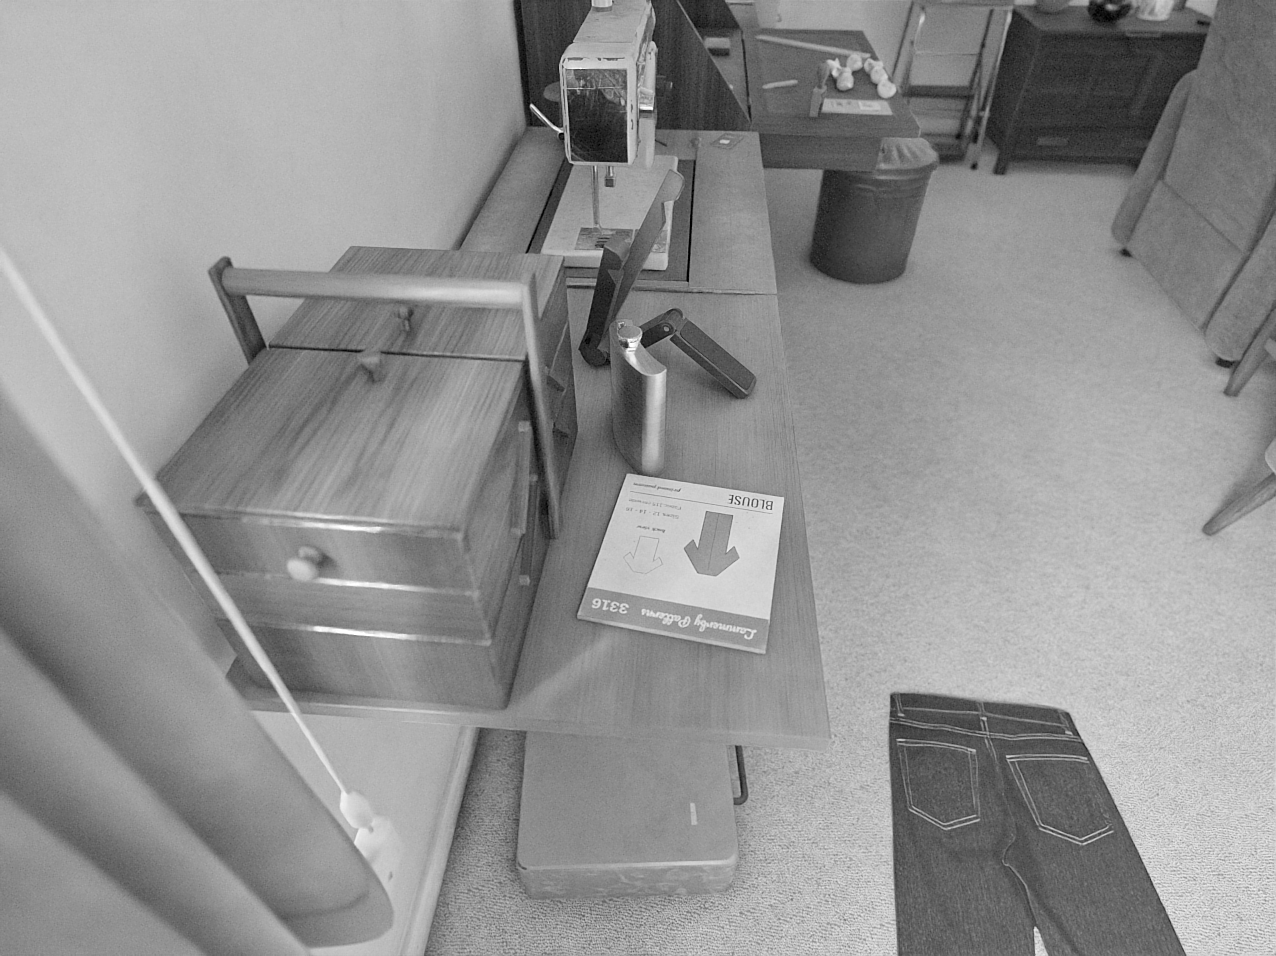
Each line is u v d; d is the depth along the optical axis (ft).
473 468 1.412
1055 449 6.200
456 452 1.446
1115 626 4.898
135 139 1.522
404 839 3.315
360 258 2.040
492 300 1.547
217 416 1.531
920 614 4.974
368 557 1.391
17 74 1.253
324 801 2.517
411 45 2.938
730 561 2.049
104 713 0.817
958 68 11.124
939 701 4.474
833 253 8.172
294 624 1.586
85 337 1.421
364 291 1.564
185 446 1.461
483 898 3.714
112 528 1.513
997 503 5.738
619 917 3.650
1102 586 5.142
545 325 1.867
